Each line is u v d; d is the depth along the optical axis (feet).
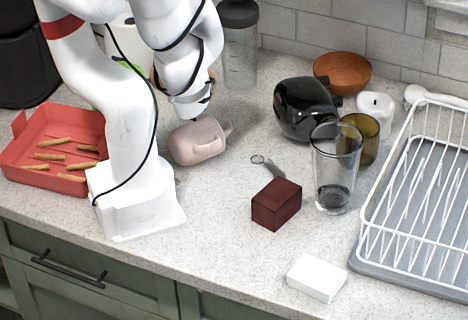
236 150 5.183
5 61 5.266
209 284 4.426
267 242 4.597
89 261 5.022
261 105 5.511
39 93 5.527
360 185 4.909
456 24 5.178
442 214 4.692
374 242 4.461
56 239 4.987
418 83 5.604
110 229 4.595
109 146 4.420
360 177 4.960
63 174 5.000
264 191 4.666
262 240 4.610
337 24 5.600
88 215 4.800
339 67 5.674
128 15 5.724
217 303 4.701
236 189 4.922
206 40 4.434
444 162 5.021
